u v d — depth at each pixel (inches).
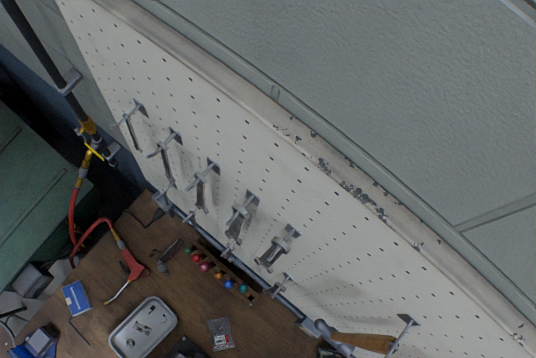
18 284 57.98
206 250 54.68
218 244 51.61
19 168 59.14
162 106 21.63
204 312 56.61
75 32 21.17
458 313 15.69
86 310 55.70
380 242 16.03
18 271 56.62
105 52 20.61
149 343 55.62
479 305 13.80
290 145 14.94
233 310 56.69
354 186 14.44
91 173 97.05
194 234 58.54
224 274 54.14
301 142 14.72
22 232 57.38
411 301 18.65
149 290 57.08
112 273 57.45
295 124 14.84
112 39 18.34
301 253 26.06
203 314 56.56
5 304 91.22
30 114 87.83
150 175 43.65
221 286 57.27
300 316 50.13
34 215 57.85
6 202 58.18
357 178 14.49
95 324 56.14
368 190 14.42
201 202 27.69
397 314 21.68
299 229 22.34
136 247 58.14
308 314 44.28
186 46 15.41
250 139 17.07
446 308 16.23
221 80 15.14
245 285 50.10
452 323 16.98
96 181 96.70
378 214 14.33
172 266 57.71
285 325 56.37
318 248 22.64
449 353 20.43
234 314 56.59
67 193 58.47
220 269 54.24
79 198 58.35
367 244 17.17
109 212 95.36
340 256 21.02
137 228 58.63
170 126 23.66
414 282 16.64
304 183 16.82
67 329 55.96
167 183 40.21
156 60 16.95
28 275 58.23
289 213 21.36
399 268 16.66
